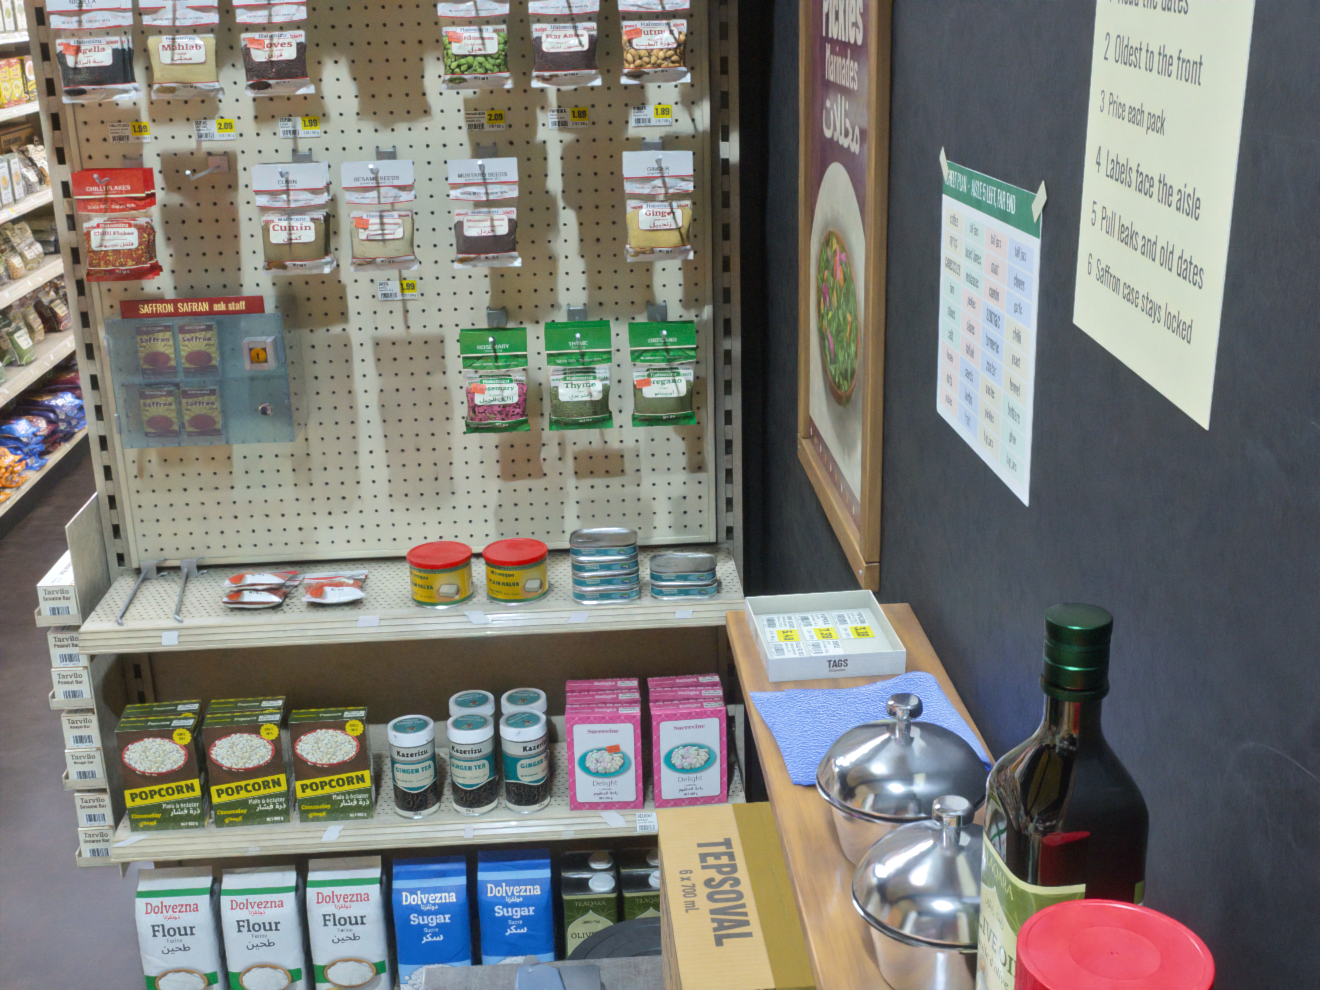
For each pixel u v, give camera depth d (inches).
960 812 36.04
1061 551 40.30
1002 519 45.88
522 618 93.27
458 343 96.99
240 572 100.59
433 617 93.15
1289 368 26.90
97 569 99.40
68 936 120.98
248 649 104.34
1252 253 28.18
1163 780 33.75
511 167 88.00
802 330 80.62
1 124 251.72
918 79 54.37
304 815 97.92
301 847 97.23
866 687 52.11
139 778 96.40
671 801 98.51
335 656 104.84
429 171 93.49
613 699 98.38
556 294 96.32
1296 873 27.48
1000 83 44.09
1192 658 31.82
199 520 99.84
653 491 100.83
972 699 50.47
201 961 100.01
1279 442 27.41
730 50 93.03
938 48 51.25
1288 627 27.38
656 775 97.79
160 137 92.03
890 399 61.73
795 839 43.70
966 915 35.08
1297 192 26.32
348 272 95.20
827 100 72.09
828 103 71.84
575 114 92.82
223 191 93.23
